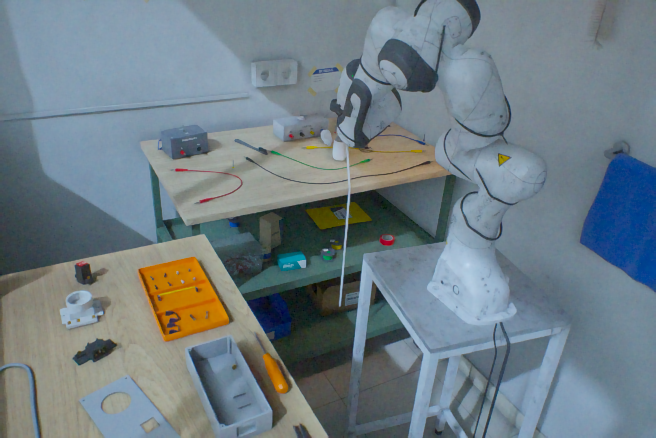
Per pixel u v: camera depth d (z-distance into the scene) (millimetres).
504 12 1736
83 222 2037
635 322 1533
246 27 1984
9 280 1203
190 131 1873
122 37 1811
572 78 1565
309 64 2167
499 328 1262
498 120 1078
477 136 1097
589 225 1491
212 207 1587
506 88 1784
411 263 1467
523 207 1813
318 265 1979
